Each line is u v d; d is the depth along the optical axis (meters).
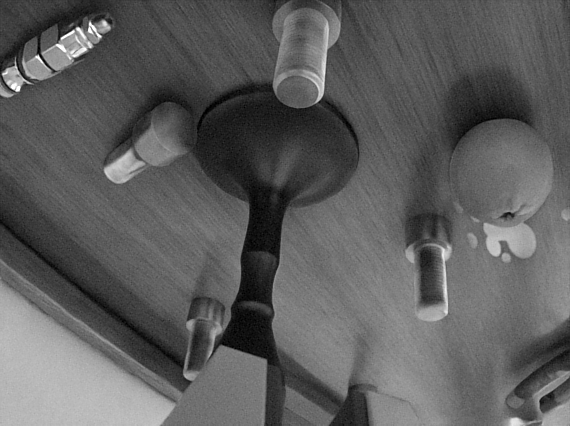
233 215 0.399
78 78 0.315
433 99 0.307
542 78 0.287
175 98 0.322
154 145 0.309
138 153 0.318
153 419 0.567
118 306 0.517
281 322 0.509
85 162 0.370
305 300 0.477
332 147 0.329
